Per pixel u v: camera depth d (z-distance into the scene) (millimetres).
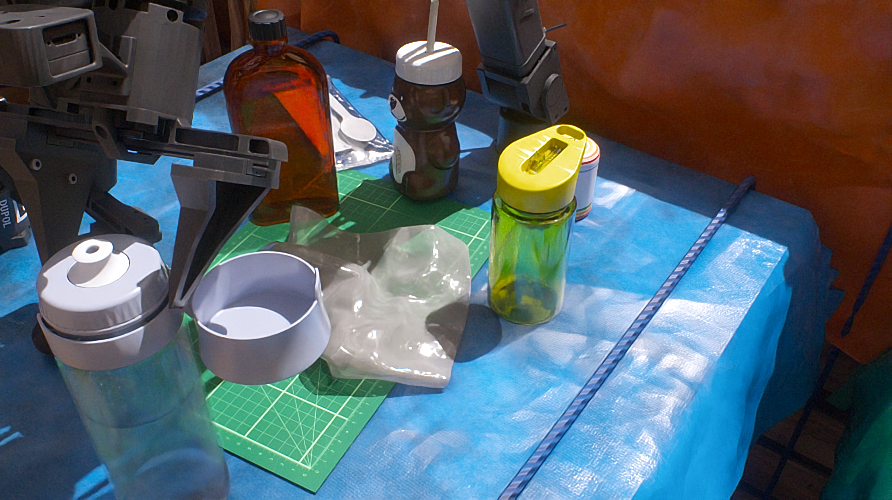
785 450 1165
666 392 632
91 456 579
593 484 565
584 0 952
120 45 391
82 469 571
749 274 745
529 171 630
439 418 610
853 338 967
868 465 683
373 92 1013
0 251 759
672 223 806
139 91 396
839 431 1151
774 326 762
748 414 786
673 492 589
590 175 774
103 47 371
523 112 843
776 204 832
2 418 605
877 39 787
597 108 991
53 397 621
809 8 809
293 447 584
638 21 900
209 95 1003
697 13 876
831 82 827
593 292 723
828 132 853
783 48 842
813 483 1234
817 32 814
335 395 623
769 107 885
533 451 587
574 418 601
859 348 965
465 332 682
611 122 992
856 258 919
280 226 790
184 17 424
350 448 587
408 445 590
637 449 590
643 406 621
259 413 608
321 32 1128
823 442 1179
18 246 764
